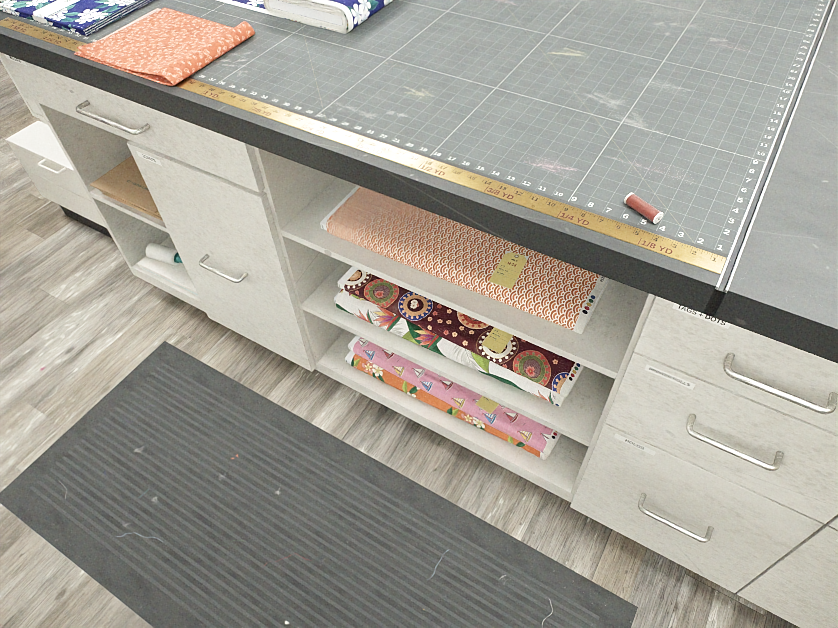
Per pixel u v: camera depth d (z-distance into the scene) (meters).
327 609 1.364
